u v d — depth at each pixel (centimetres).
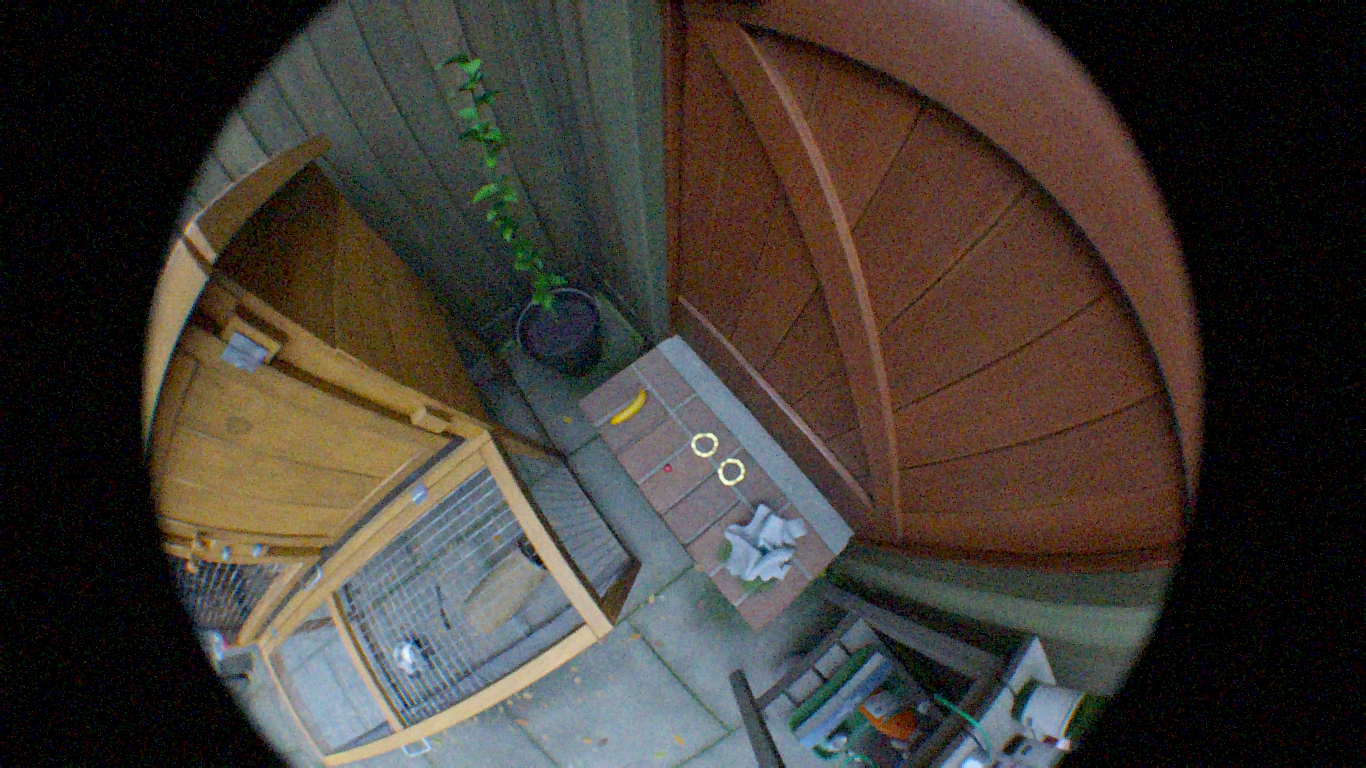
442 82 36.9
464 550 89.3
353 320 27.5
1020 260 16.3
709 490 83.4
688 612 85.5
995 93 8.8
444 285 78.4
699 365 96.5
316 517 31.4
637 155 39.9
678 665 79.5
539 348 96.0
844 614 84.4
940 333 27.8
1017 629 25.3
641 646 81.5
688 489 84.8
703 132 36.0
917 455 41.3
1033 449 22.9
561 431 104.6
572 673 77.4
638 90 30.5
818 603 86.0
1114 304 9.8
